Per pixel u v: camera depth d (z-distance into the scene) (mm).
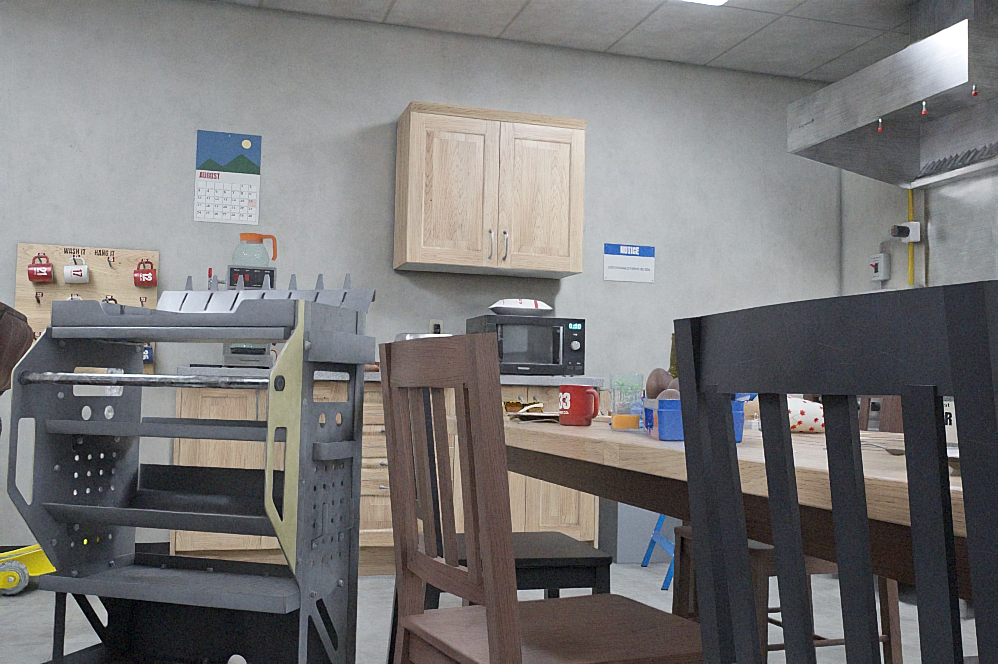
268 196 4791
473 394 1352
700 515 983
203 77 4731
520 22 4947
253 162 4776
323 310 2242
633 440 1664
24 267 4438
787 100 5689
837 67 5516
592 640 1522
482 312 5080
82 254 4513
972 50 3725
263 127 4802
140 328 2218
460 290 5051
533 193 4845
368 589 4086
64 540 2354
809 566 2545
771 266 5599
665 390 1761
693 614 2843
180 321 2204
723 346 925
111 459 2515
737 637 937
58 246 4485
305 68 4878
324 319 2247
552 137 4889
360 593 4003
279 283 4785
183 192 4676
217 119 4740
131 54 4640
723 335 926
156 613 2569
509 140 4821
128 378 2131
